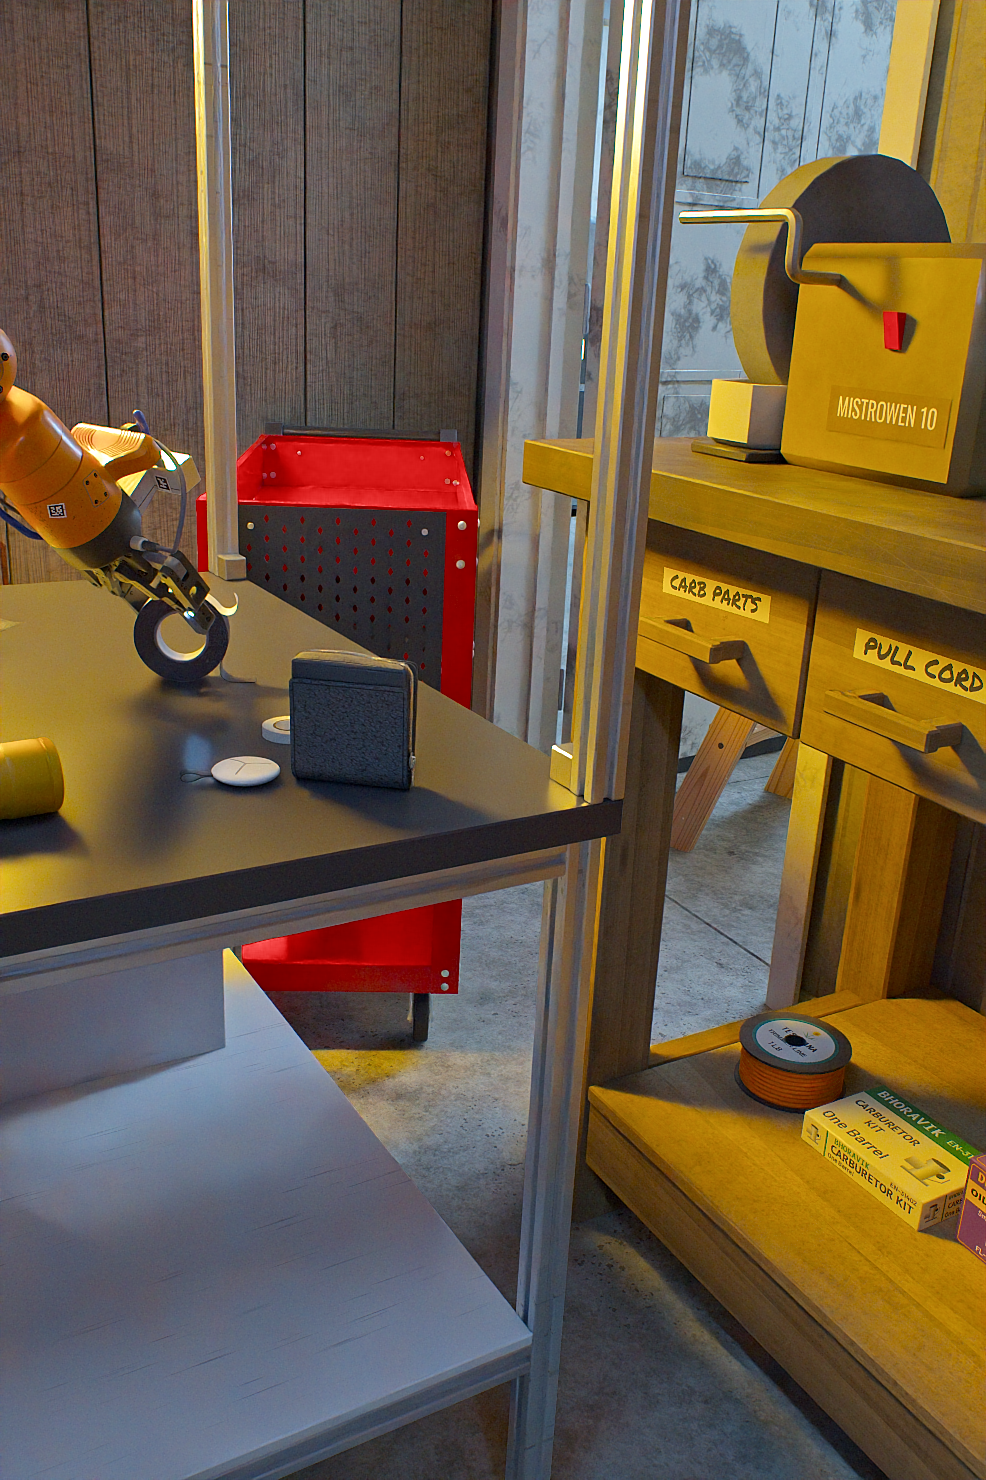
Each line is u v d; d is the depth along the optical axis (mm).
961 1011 1718
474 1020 2020
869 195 1251
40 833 863
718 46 2530
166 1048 1471
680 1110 1482
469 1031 1990
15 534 2328
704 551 1214
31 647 1279
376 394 2578
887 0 2744
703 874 2566
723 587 1196
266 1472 1015
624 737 948
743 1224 1305
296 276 2428
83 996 1399
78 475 1010
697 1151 1412
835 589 1073
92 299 2268
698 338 2726
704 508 1124
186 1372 1064
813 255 1187
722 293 2727
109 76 2172
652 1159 1419
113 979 1411
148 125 2225
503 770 1014
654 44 788
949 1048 1631
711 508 1116
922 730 954
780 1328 1266
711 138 2587
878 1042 1637
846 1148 1380
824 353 1189
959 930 1764
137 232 2270
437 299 2578
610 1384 1361
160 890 800
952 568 900
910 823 1661
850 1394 1187
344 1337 1107
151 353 2345
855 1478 1265
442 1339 1109
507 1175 1672
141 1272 1168
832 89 2730
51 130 2156
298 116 2340
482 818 921
